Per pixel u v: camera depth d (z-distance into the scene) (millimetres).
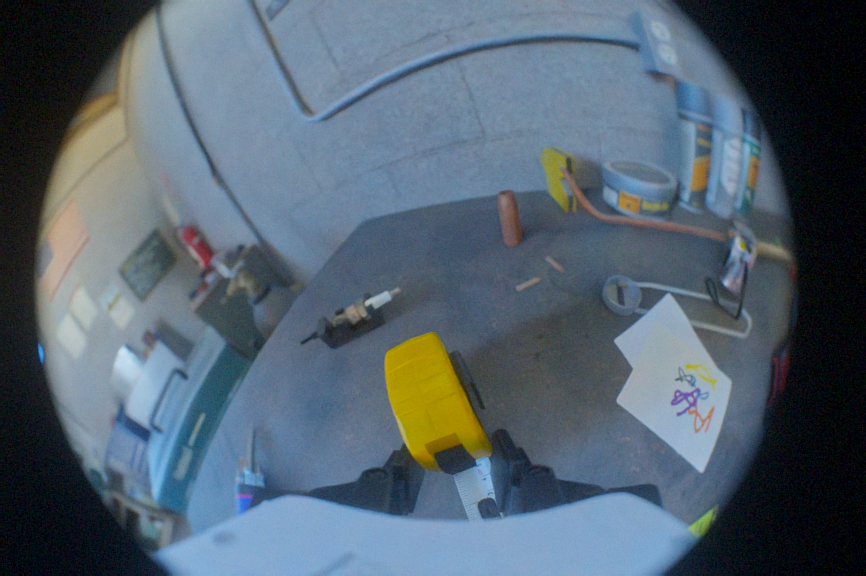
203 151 429
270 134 389
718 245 78
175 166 580
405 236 343
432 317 201
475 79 227
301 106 315
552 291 168
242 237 817
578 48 120
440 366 88
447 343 175
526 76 195
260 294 474
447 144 329
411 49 210
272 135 391
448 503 84
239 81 264
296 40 197
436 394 79
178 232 1335
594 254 174
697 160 80
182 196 775
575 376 112
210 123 370
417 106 289
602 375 102
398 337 199
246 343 704
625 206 185
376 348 198
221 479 112
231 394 300
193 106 309
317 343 233
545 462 83
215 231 902
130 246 811
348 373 187
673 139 124
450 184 385
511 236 224
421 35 186
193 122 364
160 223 1136
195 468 165
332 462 124
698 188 101
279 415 171
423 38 191
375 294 260
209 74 225
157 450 132
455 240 282
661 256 128
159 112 296
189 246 956
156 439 158
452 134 312
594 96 168
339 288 303
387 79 249
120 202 594
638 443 57
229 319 646
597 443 74
